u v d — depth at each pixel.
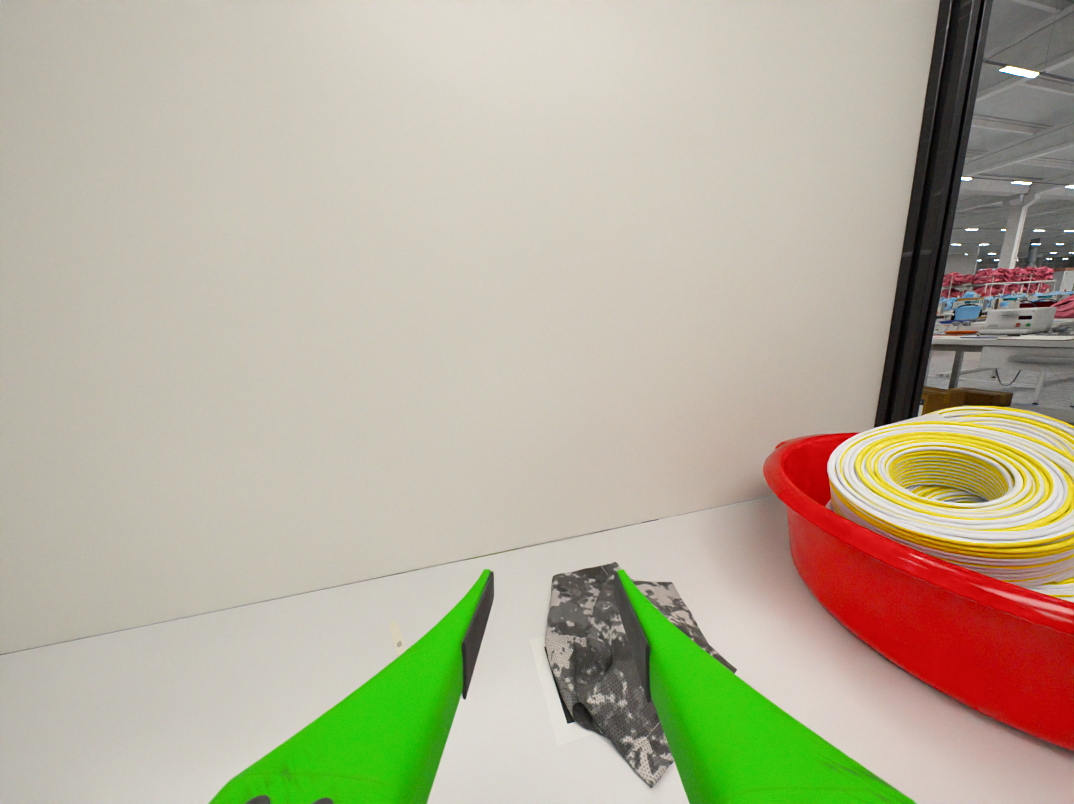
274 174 0.361
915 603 0.275
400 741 0.066
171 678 0.350
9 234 0.323
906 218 0.568
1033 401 3.422
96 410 0.366
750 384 0.562
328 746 0.065
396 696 0.077
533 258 0.441
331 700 0.319
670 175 0.460
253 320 0.383
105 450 0.375
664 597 0.408
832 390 0.606
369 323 0.411
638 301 0.486
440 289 0.422
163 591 0.418
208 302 0.370
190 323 0.370
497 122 0.400
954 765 0.244
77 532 0.384
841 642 0.341
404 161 0.386
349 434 0.432
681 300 0.502
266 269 0.376
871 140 0.522
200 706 0.321
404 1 0.357
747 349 0.546
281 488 0.426
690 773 0.067
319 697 0.322
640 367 0.508
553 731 0.283
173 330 0.368
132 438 0.379
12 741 0.299
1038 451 0.283
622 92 0.425
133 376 0.368
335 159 0.371
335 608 0.429
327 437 0.426
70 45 0.307
